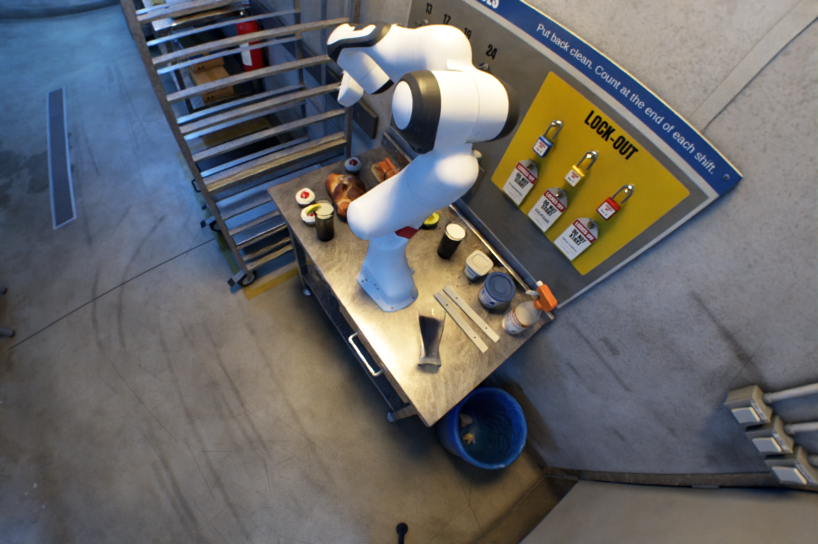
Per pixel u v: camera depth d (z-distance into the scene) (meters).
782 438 0.521
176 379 1.498
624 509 0.986
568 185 0.762
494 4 0.661
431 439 1.639
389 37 0.532
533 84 0.700
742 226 0.501
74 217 1.749
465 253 1.168
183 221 1.925
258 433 1.478
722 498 0.709
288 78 1.851
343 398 1.649
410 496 1.486
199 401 1.479
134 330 1.551
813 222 0.396
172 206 1.957
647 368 0.828
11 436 1.124
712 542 0.611
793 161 0.388
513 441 1.361
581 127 0.663
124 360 1.467
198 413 1.451
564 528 1.114
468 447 1.634
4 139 1.881
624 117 0.581
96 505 1.113
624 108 0.572
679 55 0.457
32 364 1.298
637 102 0.546
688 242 0.603
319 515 1.363
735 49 0.384
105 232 1.761
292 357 1.692
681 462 0.850
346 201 1.095
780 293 0.482
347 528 1.360
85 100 2.249
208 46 0.765
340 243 1.079
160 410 1.409
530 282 1.059
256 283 1.843
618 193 0.652
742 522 0.596
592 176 0.700
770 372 0.545
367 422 1.617
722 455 0.716
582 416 1.164
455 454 1.510
